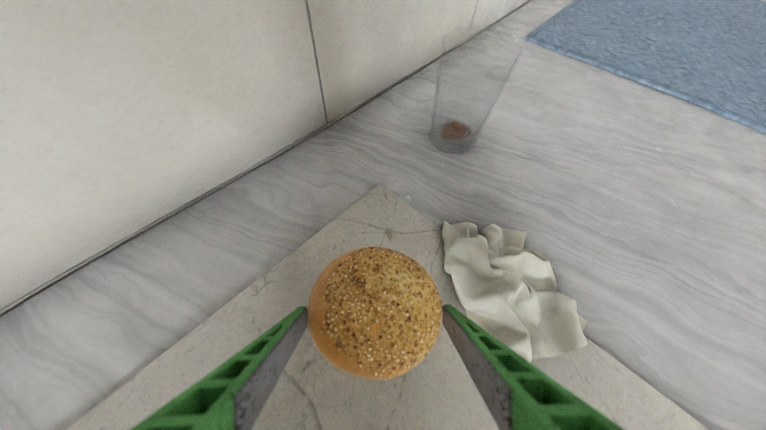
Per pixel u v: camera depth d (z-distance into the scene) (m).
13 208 0.175
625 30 0.482
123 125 0.191
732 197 0.292
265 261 0.231
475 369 0.108
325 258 0.231
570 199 0.282
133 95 0.186
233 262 0.229
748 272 0.245
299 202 0.265
